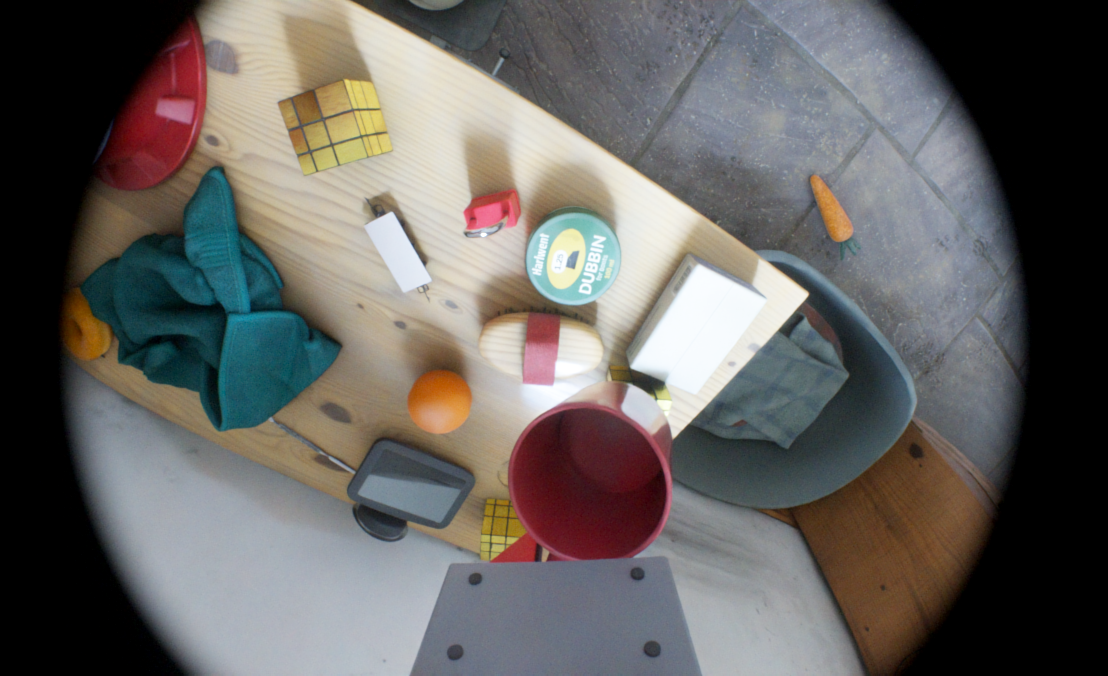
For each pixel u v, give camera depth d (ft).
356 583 1.711
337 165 1.006
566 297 1.260
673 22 2.596
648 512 0.749
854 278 3.460
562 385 1.548
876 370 3.409
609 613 0.522
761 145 2.970
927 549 2.889
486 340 1.317
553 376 1.281
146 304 1.240
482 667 0.458
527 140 1.144
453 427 1.407
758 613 2.866
